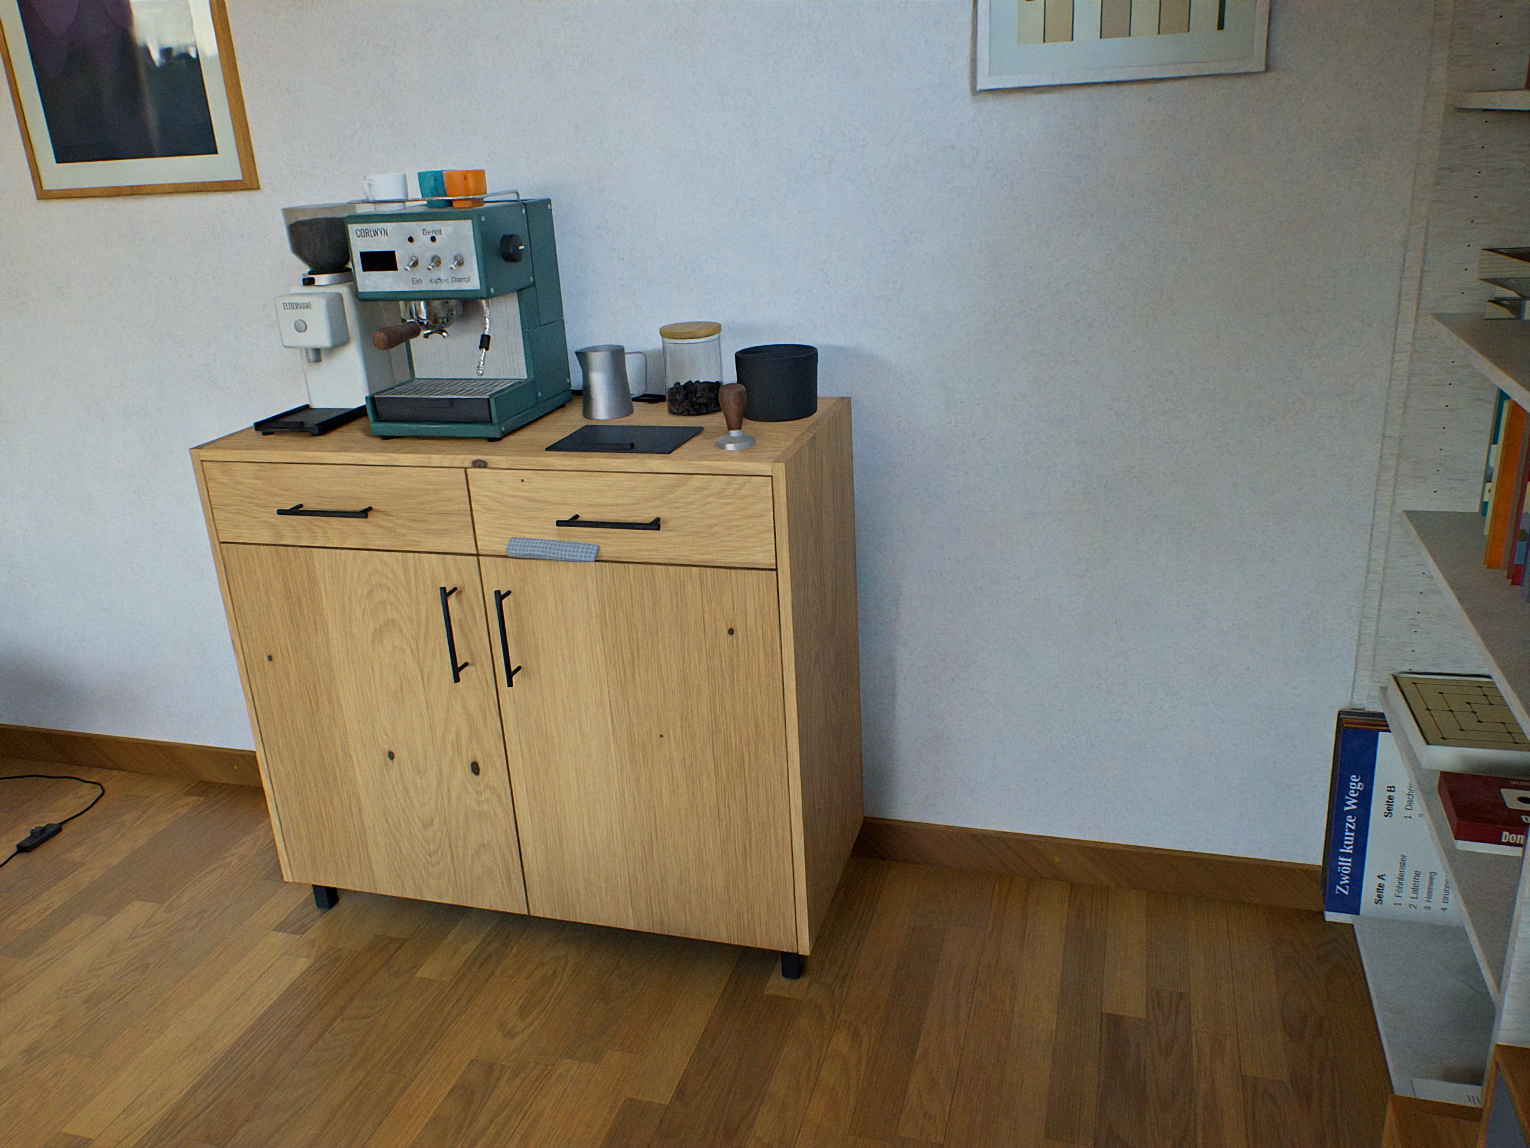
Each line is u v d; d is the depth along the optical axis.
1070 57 1.786
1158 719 2.114
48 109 2.310
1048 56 1.793
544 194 2.104
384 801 2.124
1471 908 1.398
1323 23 1.695
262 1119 1.817
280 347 2.364
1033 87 1.828
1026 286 1.929
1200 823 2.159
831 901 2.244
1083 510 2.026
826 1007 1.977
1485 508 1.776
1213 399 1.907
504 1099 1.828
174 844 2.557
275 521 1.982
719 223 2.034
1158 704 2.105
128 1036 2.006
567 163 2.074
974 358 1.991
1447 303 1.719
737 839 1.937
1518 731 1.702
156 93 2.233
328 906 2.300
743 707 1.850
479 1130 1.773
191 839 2.572
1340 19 1.688
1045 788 2.221
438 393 1.923
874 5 1.851
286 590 2.024
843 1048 1.888
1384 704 1.883
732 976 2.062
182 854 2.519
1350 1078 1.773
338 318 2.056
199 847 2.541
